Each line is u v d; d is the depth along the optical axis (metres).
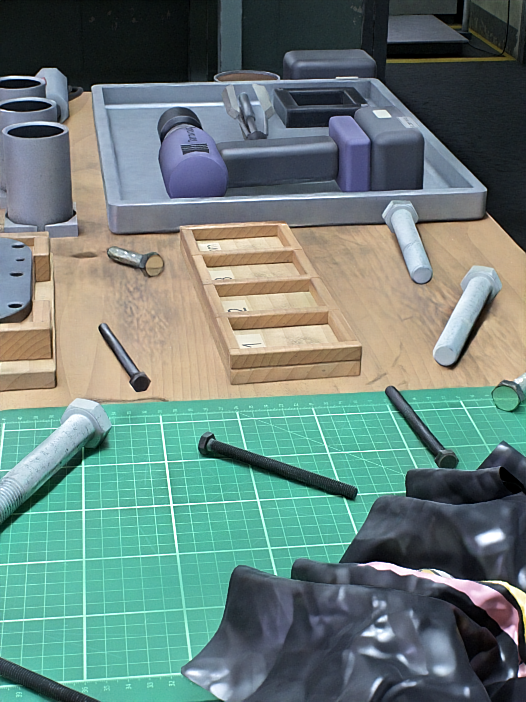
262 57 3.366
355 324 0.999
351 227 1.199
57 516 0.737
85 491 0.762
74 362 0.932
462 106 5.035
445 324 1.001
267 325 0.959
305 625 0.599
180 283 1.071
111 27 3.276
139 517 0.738
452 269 1.107
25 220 1.160
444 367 0.932
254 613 0.617
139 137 1.448
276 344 0.936
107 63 3.312
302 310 0.962
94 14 3.257
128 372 0.902
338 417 0.850
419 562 0.672
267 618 0.611
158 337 0.973
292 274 1.059
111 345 0.943
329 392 0.894
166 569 0.692
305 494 0.762
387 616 0.575
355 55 1.630
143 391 0.892
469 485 0.693
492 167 4.312
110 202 1.162
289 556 0.704
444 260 1.126
